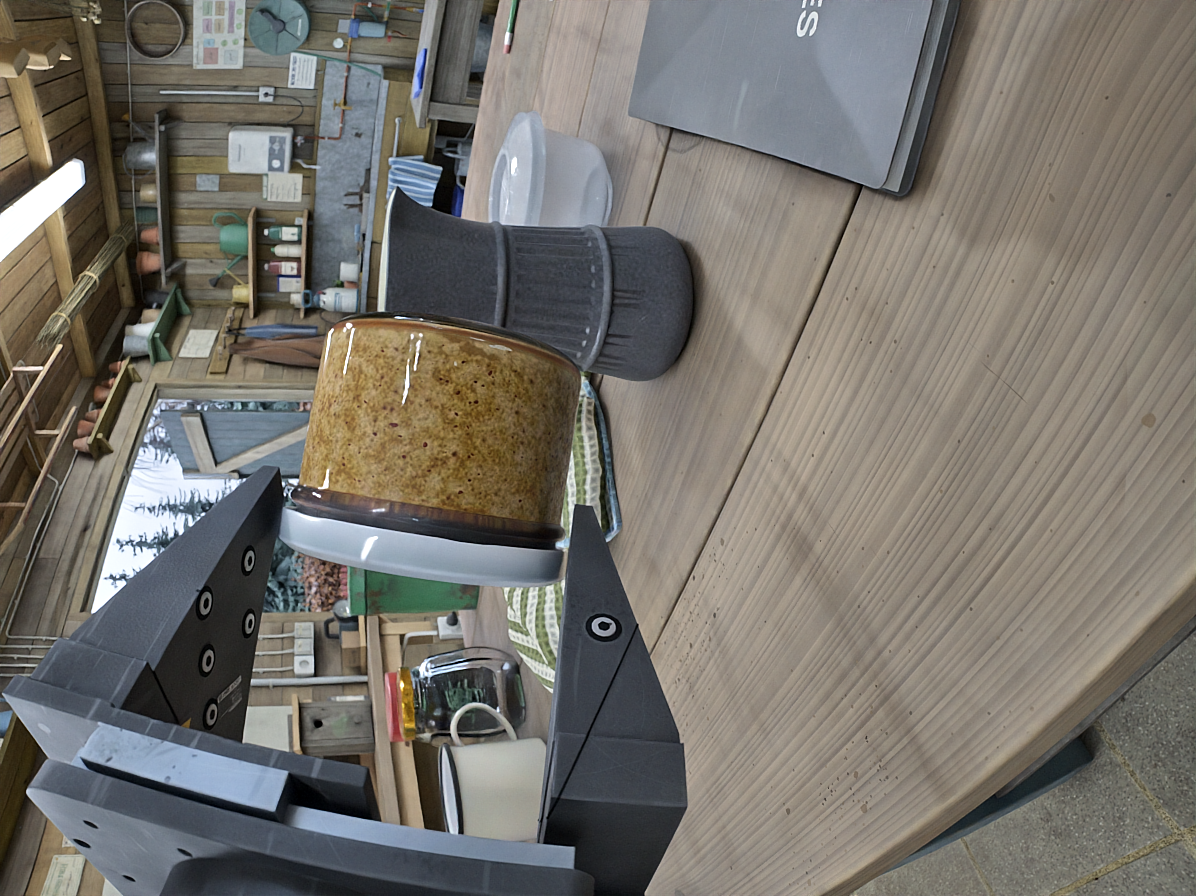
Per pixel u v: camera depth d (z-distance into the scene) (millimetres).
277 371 3886
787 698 232
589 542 173
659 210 332
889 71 163
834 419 212
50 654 115
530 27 581
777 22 210
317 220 4165
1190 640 646
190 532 156
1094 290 123
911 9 151
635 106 328
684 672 306
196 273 4135
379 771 1801
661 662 328
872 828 185
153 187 3548
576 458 392
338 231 4259
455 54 1559
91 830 96
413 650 2645
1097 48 114
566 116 473
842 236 209
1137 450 115
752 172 253
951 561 166
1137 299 113
